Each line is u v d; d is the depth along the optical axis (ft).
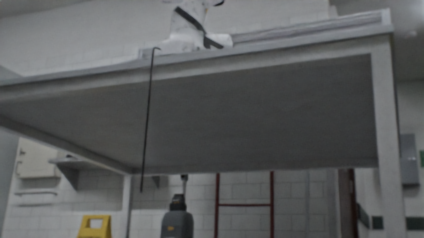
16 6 14.346
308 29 8.600
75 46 13.502
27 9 14.476
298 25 8.614
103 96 5.281
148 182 11.203
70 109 5.773
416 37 15.117
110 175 11.693
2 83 5.101
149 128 6.411
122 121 6.155
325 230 9.297
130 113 5.821
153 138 6.895
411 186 17.201
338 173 11.307
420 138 17.571
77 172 11.995
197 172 8.453
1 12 14.736
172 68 4.362
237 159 7.950
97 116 5.995
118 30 13.043
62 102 5.537
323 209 9.430
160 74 4.393
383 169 3.394
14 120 6.317
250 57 4.083
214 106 5.439
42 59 13.861
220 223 10.186
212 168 8.353
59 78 4.830
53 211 12.043
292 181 9.842
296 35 8.711
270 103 5.264
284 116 5.676
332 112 5.465
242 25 11.493
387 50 3.646
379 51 3.667
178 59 4.327
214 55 4.191
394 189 3.328
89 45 13.301
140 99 5.321
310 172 9.752
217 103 5.338
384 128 3.477
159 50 4.571
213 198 10.424
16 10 14.569
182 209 9.750
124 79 4.537
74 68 13.261
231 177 10.405
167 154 7.821
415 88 18.179
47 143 6.880
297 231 9.500
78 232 10.563
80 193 11.884
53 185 12.297
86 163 11.247
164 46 4.561
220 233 10.119
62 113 5.939
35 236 12.025
